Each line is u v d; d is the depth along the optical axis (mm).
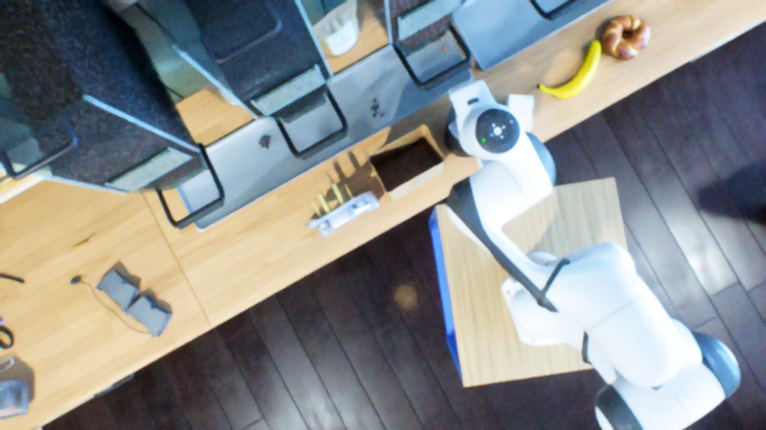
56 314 1590
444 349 2428
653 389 946
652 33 1560
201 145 1238
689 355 922
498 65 1574
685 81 2443
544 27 1571
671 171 2426
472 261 1643
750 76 2433
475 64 1576
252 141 1589
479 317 1634
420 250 2454
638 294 930
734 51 2441
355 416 2430
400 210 1565
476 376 1626
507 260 1009
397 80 1580
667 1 1563
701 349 945
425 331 2436
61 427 2480
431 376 2425
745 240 2399
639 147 2437
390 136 1576
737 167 2416
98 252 1594
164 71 1403
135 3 1115
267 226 1578
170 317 1569
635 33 1530
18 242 1605
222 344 2469
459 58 1576
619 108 2449
